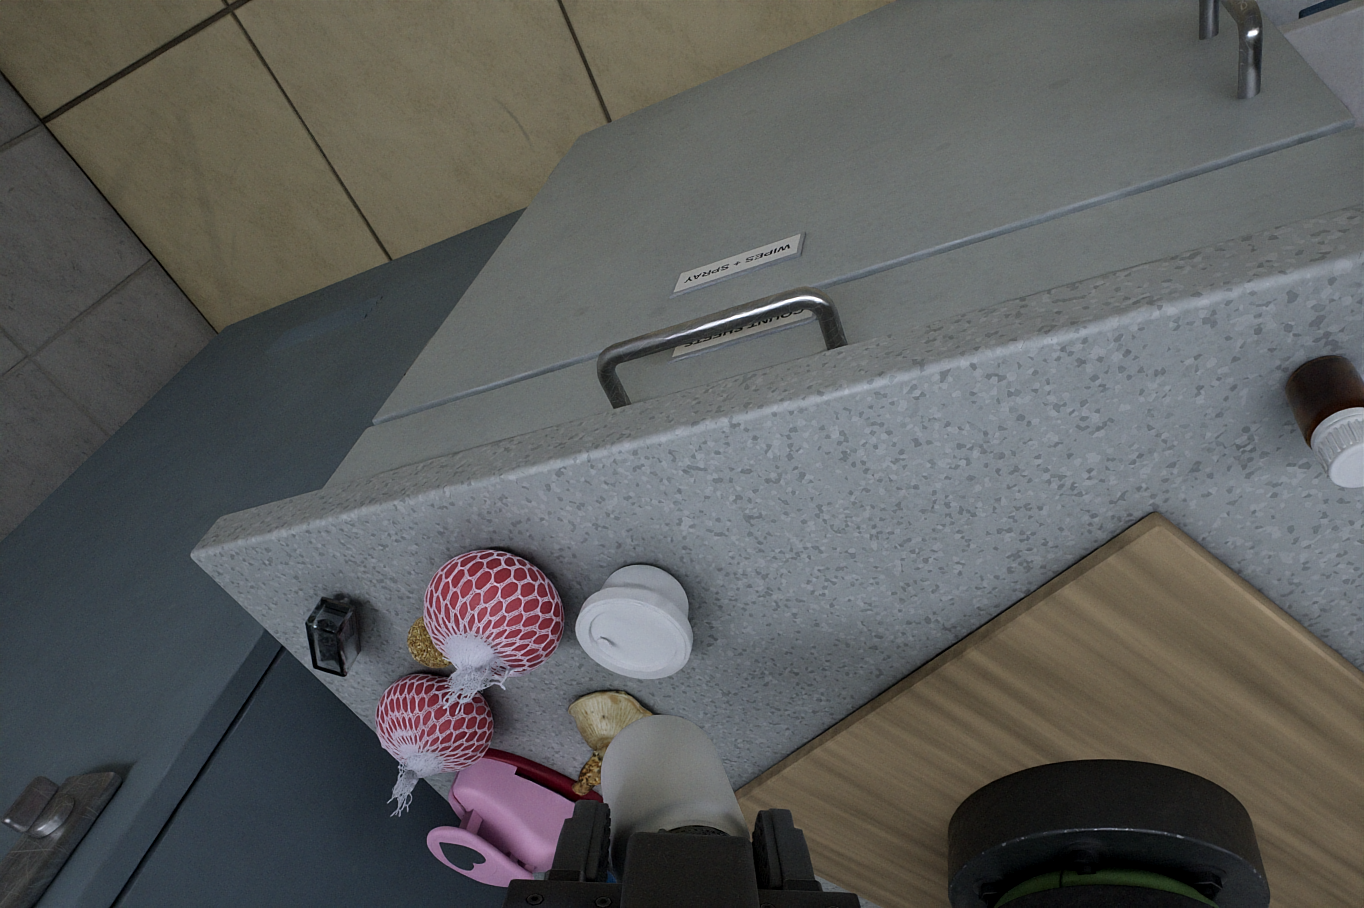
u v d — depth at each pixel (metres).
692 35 1.039
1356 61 0.622
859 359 0.366
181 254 1.384
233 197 1.296
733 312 0.444
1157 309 0.311
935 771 0.522
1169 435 0.345
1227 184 0.421
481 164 1.196
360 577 0.500
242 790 0.595
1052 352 0.328
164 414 1.158
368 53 1.116
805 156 0.684
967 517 0.393
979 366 0.337
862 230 0.549
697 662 0.504
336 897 0.656
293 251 1.345
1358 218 0.299
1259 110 0.457
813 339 0.478
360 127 1.187
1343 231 0.298
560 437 0.426
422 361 0.710
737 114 0.840
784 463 0.388
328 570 0.500
